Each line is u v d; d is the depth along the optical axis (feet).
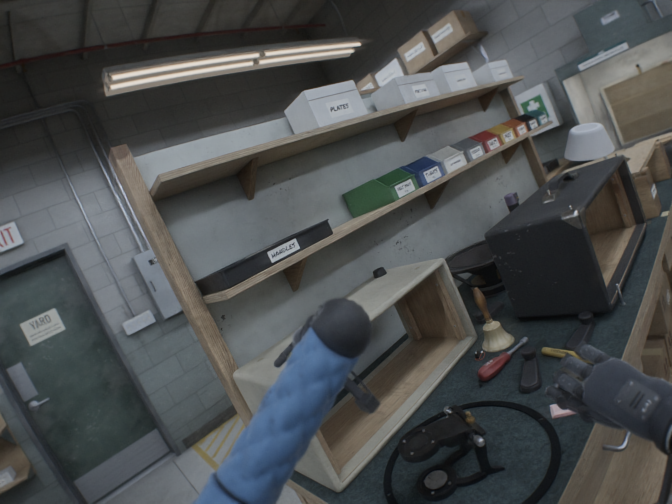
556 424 1.951
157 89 12.055
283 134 3.675
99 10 9.528
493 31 10.848
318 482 2.370
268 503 1.166
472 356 3.069
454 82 4.788
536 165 6.503
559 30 9.551
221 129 13.140
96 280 10.167
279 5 13.657
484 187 5.553
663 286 4.928
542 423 1.999
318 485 2.385
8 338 9.079
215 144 3.252
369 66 14.660
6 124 9.220
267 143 2.959
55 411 9.398
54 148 9.980
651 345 4.618
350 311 1.352
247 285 2.503
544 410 2.099
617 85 8.533
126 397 10.491
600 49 7.384
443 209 4.893
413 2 12.241
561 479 1.610
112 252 10.529
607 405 1.276
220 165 2.749
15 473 7.905
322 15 15.210
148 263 10.711
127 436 10.297
